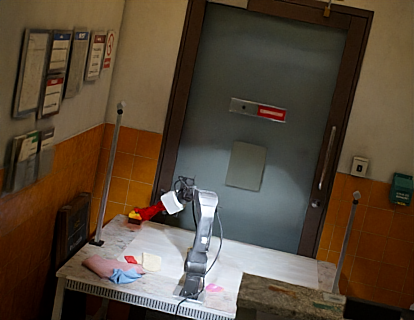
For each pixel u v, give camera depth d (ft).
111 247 11.378
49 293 12.376
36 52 9.121
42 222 11.058
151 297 9.756
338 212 13.485
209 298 10.106
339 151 13.315
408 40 12.905
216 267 11.419
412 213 13.340
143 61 13.473
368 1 12.877
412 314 7.657
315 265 12.550
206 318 9.690
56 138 10.919
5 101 8.584
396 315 6.443
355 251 13.563
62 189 11.767
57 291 10.021
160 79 13.490
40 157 10.012
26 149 9.209
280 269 11.955
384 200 13.359
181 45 13.332
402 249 13.462
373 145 13.251
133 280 10.125
